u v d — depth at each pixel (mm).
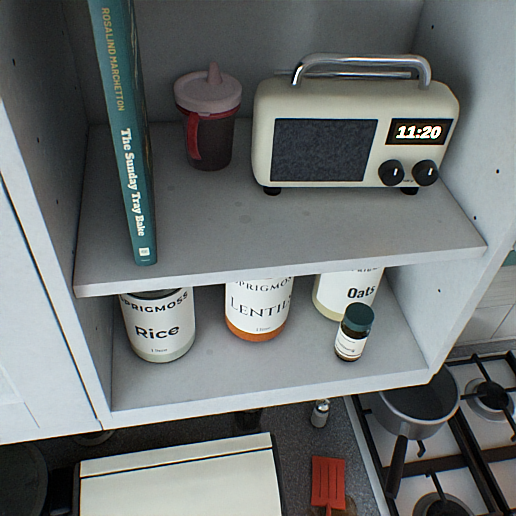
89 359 537
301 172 545
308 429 1128
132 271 486
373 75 525
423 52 638
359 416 1132
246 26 609
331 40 641
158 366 677
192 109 534
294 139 513
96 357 565
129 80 356
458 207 584
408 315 749
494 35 500
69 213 491
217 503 869
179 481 876
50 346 509
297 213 560
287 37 628
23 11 389
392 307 773
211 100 531
